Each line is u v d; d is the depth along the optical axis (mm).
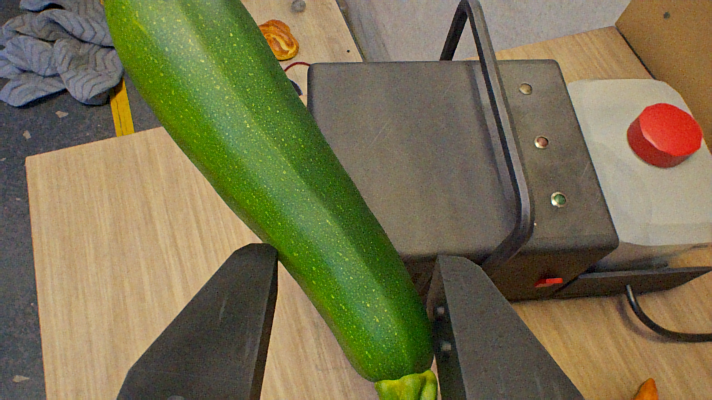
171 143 522
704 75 550
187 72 172
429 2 1135
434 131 382
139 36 173
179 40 171
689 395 448
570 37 631
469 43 1018
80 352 426
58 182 493
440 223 348
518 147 302
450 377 160
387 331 176
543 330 464
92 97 1506
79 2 1689
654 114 385
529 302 475
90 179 497
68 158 505
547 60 423
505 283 406
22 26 1624
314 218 178
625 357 459
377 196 354
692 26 548
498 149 378
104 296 448
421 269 356
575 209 360
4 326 1268
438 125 384
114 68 1631
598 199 366
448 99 396
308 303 459
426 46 1208
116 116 1563
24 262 1343
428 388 185
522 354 156
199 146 179
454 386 155
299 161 179
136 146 517
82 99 1520
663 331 442
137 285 454
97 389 414
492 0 905
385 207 350
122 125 1551
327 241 178
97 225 476
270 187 176
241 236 482
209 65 172
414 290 189
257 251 184
